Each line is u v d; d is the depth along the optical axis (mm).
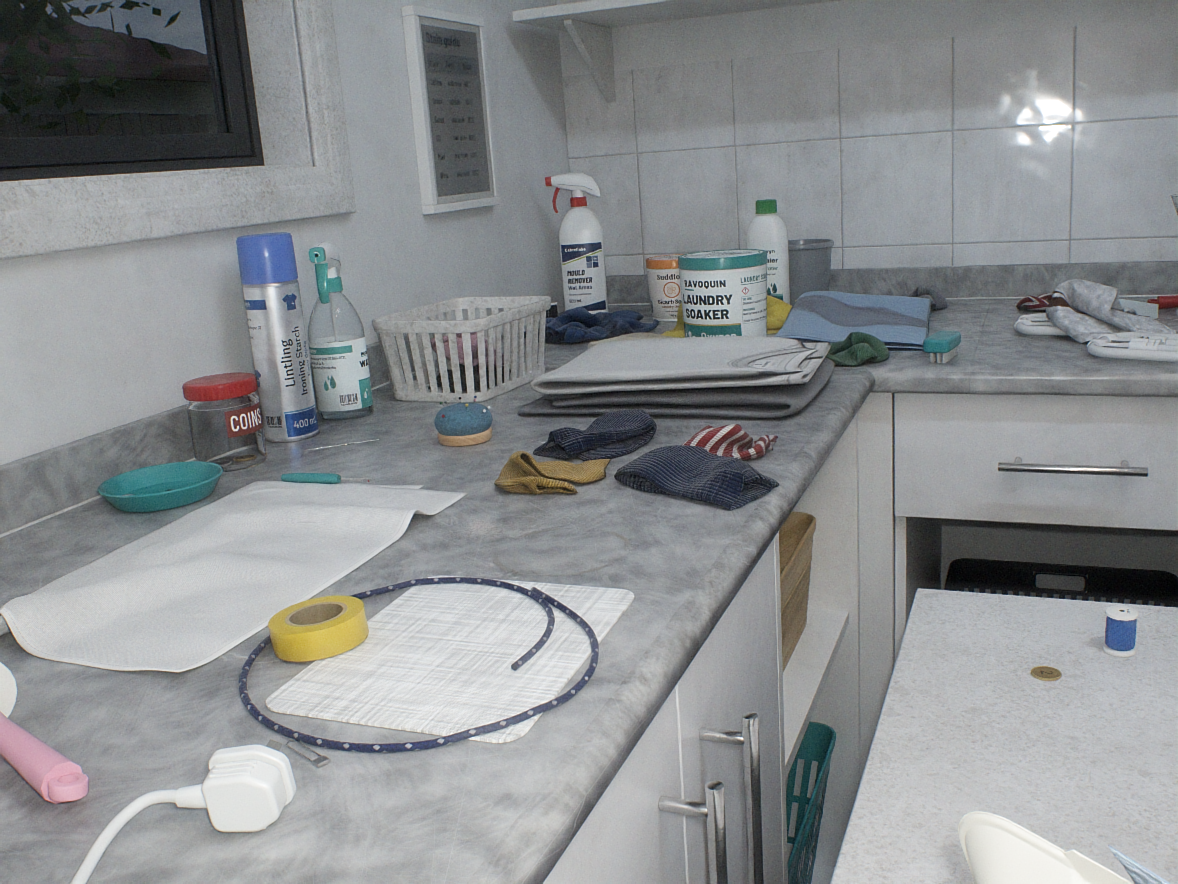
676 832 750
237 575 829
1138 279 1855
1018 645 967
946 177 1943
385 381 1575
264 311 1228
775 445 1099
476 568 823
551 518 926
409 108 1651
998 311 1812
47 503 1036
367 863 477
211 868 481
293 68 1403
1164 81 1773
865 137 1977
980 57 1870
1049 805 733
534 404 1326
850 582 1498
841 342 1529
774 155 2047
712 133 2081
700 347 1417
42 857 496
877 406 1467
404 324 1397
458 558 847
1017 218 1916
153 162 1275
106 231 1098
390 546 886
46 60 1142
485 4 1862
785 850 1099
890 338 1567
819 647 1407
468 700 614
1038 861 390
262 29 1405
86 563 899
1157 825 701
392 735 586
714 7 1911
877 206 2001
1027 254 1925
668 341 1446
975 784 765
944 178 1944
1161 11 1751
